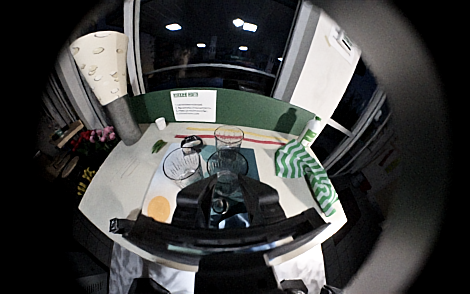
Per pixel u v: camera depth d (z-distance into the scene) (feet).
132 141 0.722
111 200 0.264
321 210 0.705
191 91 0.954
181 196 0.188
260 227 0.166
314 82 0.965
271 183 0.863
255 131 1.453
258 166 0.980
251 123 1.445
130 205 0.359
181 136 1.053
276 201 0.230
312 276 0.413
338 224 0.573
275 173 0.957
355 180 4.712
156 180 0.595
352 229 2.289
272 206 0.219
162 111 1.049
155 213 0.423
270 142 1.320
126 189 0.416
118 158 0.540
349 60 0.492
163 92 0.850
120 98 0.359
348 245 1.685
